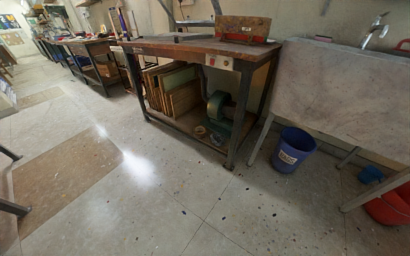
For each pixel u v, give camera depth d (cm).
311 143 85.8
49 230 62.4
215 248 63.3
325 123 53.3
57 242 58.8
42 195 76.7
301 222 71.7
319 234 66.2
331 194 83.9
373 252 57.6
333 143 106.5
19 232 59.6
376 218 68.4
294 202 81.2
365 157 95.5
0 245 54.1
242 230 69.9
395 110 36.1
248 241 65.7
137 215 73.9
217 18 67.5
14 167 91.1
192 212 77.4
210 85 152.1
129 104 171.0
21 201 72.1
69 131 128.5
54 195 77.6
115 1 150.9
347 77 39.7
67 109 163.1
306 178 94.3
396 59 53.2
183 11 116.4
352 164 103.1
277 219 73.8
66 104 173.9
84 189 82.9
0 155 99.4
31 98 192.7
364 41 59.6
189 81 127.2
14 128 130.3
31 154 102.6
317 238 64.8
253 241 65.6
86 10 207.9
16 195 74.6
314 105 52.0
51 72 318.0
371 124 42.6
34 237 58.9
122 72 207.8
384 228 65.6
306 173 97.7
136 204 78.8
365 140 46.7
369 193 58.6
